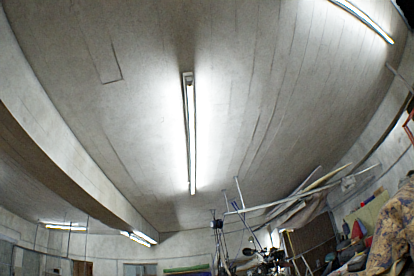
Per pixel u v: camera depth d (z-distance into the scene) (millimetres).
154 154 1483
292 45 693
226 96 1031
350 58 620
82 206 1581
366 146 1308
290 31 623
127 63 821
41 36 591
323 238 3057
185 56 811
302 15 519
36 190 2012
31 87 741
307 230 3399
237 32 686
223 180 1995
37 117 805
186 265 3654
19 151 827
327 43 605
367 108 992
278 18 579
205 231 4124
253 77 908
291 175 2151
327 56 683
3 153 1295
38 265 3618
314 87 916
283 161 1769
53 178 1107
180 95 1018
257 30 660
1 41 443
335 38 551
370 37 372
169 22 657
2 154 1305
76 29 618
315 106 1068
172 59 823
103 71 841
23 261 3075
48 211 2807
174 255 3860
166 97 1024
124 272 3782
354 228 2022
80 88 905
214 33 702
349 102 978
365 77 692
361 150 1432
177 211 2818
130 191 2059
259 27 645
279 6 520
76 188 1244
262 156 1638
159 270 3660
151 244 4100
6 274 2213
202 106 1095
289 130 1319
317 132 1357
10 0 351
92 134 1230
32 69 727
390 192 1170
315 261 2763
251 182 2141
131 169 1653
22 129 691
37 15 491
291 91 973
